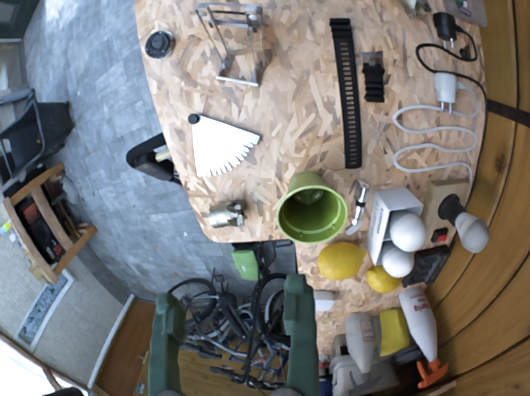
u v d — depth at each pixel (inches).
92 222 75.39
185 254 76.41
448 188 9.75
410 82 7.53
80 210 72.09
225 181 12.42
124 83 39.63
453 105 7.40
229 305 67.53
